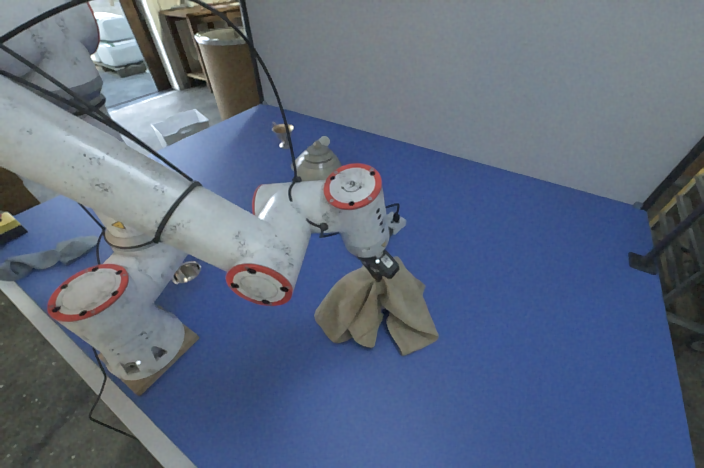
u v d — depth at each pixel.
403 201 1.049
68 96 0.373
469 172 1.188
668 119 0.866
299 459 0.517
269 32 1.403
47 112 0.270
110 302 0.482
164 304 0.740
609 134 0.959
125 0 3.410
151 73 3.910
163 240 0.315
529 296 0.764
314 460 0.516
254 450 0.526
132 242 0.545
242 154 1.281
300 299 0.753
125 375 0.579
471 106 1.128
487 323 0.708
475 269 0.827
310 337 0.680
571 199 1.063
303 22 1.283
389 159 1.258
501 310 0.734
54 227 0.941
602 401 0.587
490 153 1.196
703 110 0.819
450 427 0.553
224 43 2.428
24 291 0.770
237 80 2.637
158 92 4.058
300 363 0.637
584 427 0.555
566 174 1.095
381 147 1.334
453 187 1.112
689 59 0.778
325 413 0.569
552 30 0.883
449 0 0.970
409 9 1.045
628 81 0.863
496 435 0.545
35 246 0.881
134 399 0.584
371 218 0.396
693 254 1.297
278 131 1.307
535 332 0.692
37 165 0.264
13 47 0.306
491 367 0.633
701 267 1.233
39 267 0.815
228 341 0.672
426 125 1.268
